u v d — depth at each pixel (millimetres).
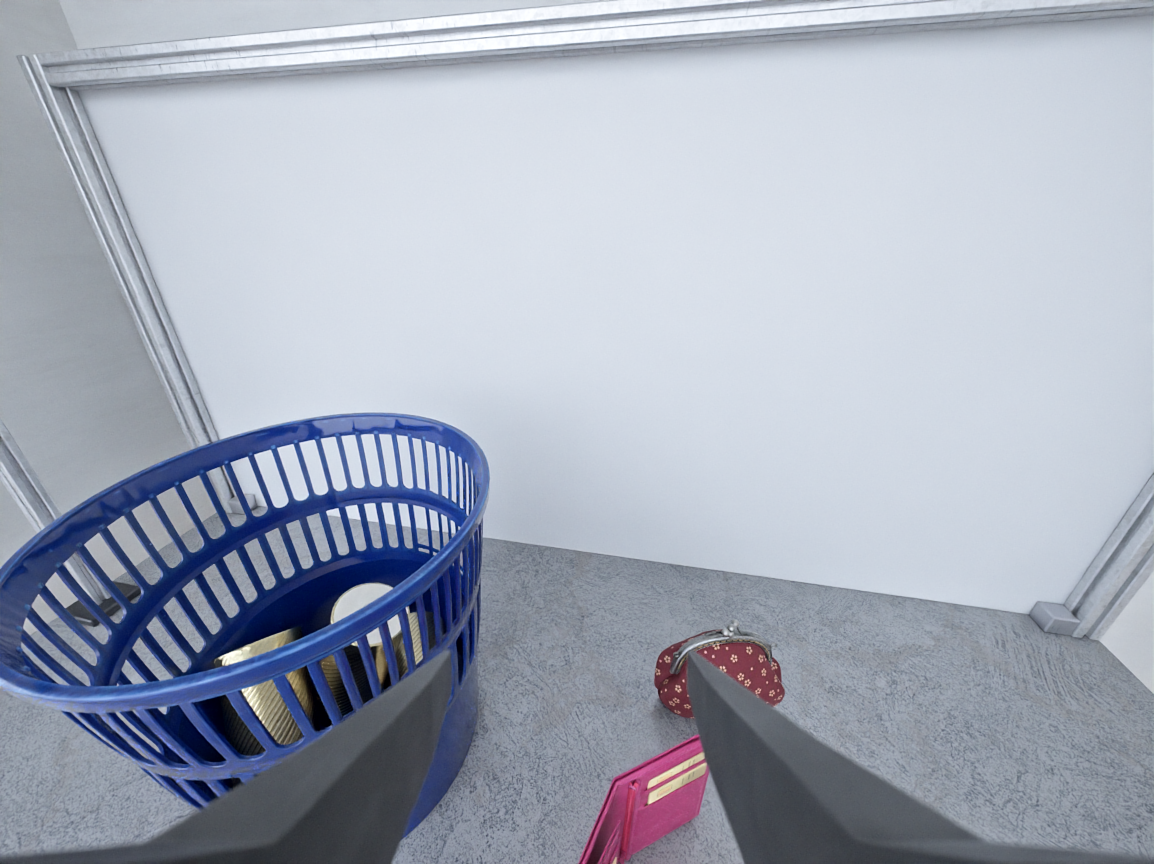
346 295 574
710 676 95
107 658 298
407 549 503
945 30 359
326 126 489
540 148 455
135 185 567
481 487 329
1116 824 375
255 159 521
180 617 570
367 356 608
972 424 486
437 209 503
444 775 380
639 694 478
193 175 545
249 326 627
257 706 364
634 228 470
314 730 246
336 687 388
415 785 87
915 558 571
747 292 475
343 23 525
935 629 552
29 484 504
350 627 220
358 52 425
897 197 413
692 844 363
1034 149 379
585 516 652
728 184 436
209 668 388
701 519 613
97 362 669
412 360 596
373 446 677
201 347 661
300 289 584
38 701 189
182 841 53
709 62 398
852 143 402
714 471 576
